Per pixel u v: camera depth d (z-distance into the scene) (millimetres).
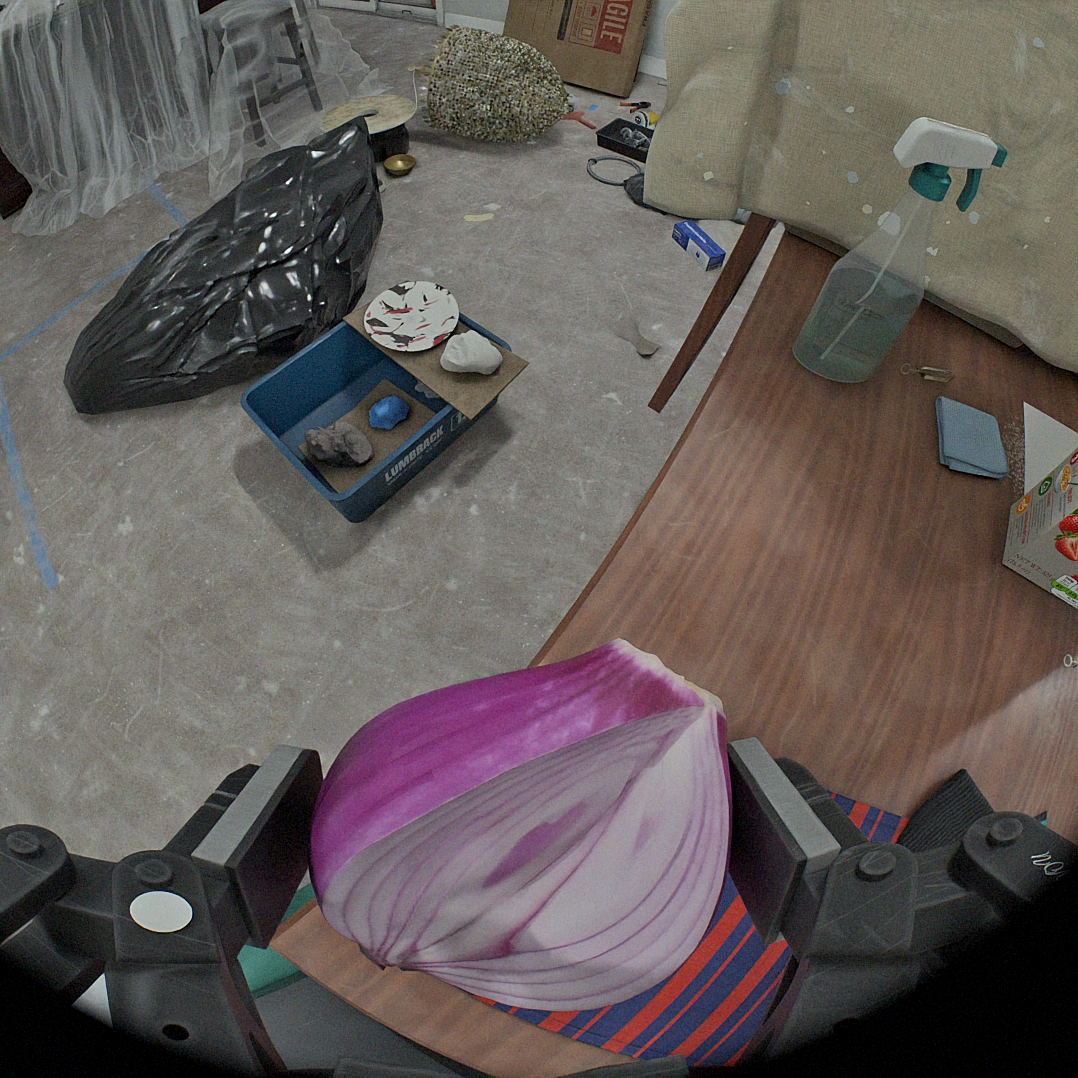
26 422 1317
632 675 71
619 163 2264
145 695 831
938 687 265
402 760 60
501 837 55
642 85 2917
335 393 1422
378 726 71
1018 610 288
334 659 938
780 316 562
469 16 3593
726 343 1530
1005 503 366
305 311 1366
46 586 971
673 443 1299
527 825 57
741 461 438
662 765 65
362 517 1150
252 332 1315
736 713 288
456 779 55
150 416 1359
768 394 488
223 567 1069
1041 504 308
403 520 1171
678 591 360
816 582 351
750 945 152
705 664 318
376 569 1085
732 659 318
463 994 148
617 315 1622
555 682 72
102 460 1248
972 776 198
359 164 1612
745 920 169
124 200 2184
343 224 1504
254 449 1299
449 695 75
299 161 1591
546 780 58
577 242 1875
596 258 1812
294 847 58
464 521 1170
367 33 3718
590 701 67
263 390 1229
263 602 1017
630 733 63
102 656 876
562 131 2477
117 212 2116
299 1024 235
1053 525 273
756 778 59
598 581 371
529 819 57
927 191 349
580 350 1526
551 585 1057
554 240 1884
